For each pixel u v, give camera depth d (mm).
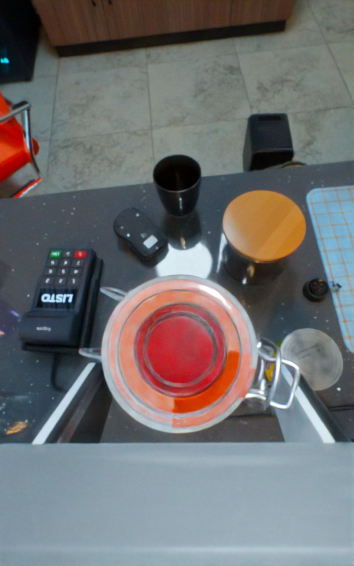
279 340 490
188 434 444
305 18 2142
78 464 67
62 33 1932
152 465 66
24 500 59
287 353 384
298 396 107
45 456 69
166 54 2062
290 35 2076
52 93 1964
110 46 2079
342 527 54
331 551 50
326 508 57
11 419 464
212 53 2042
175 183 578
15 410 469
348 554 50
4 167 1170
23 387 482
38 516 56
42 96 1958
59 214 609
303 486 61
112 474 64
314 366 376
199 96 1885
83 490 61
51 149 1773
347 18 2118
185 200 516
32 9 2117
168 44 2103
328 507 57
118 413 460
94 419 114
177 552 51
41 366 493
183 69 1993
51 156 1751
